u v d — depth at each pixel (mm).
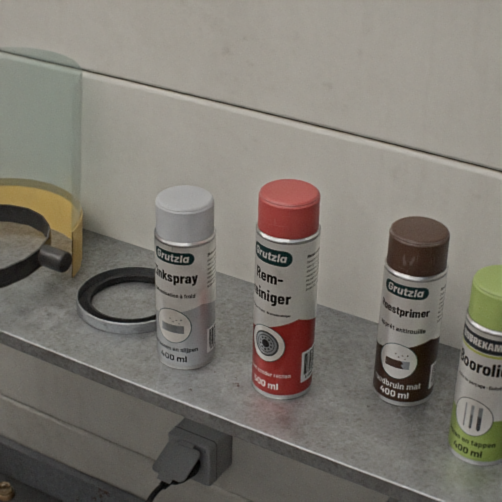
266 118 1301
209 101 1339
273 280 1130
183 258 1174
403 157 1226
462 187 1204
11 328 1310
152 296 1381
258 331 1174
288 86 1266
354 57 1205
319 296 1371
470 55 1134
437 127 1189
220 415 1174
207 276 1198
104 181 1479
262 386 1201
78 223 1407
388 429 1158
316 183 1302
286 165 1314
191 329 1219
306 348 1179
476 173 1188
